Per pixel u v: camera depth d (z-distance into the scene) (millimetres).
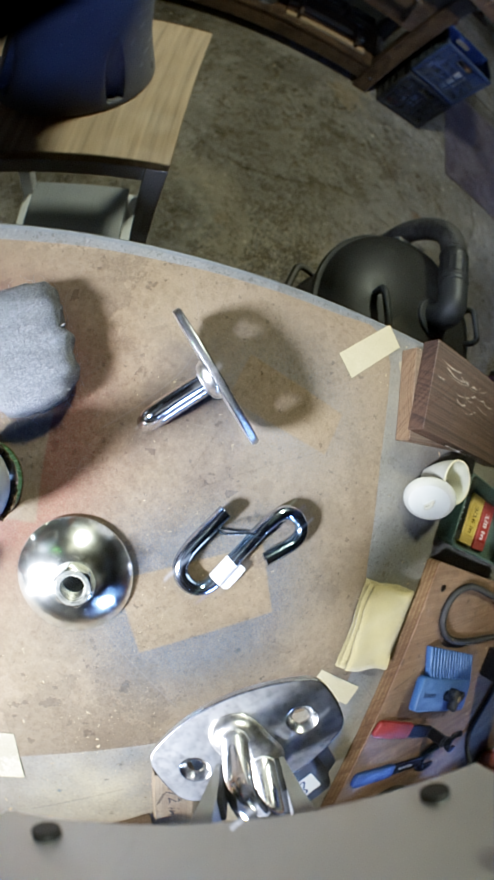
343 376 294
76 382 176
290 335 261
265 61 835
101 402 196
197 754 141
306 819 52
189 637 254
